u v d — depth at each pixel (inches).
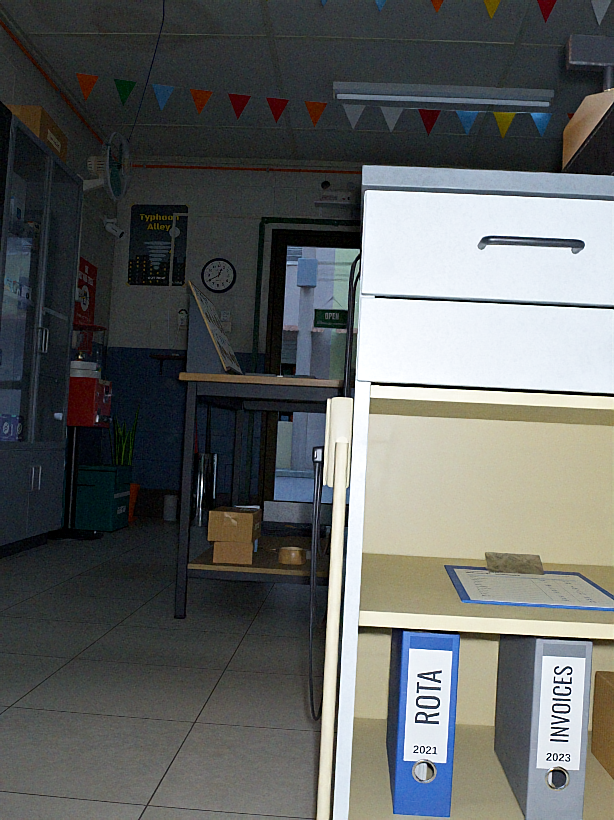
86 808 49.87
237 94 175.06
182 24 155.36
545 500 58.52
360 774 48.26
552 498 58.50
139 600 114.23
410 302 37.74
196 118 202.69
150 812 49.92
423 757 43.14
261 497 227.45
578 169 44.99
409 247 37.86
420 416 59.24
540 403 37.98
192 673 80.47
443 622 38.31
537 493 58.57
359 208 229.01
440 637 43.39
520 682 46.28
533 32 151.17
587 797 46.11
